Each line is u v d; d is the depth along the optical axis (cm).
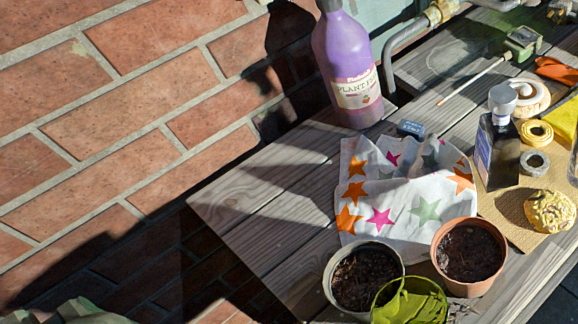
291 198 70.4
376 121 78.2
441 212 69.2
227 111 68.6
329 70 66.7
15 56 46.1
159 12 53.4
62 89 50.6
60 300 65.9
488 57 89.4
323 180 72.4
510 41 87.5
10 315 48.3
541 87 81.6
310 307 61.1
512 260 65.7
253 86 69.5
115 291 72.6
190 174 70.2
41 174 54.2
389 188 65.9
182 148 66.8
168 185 68.4
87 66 51.2
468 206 68.8
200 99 64.3
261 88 70.8
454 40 91.9
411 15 84.0
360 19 75.1
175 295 83.3
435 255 57.4
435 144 73.8
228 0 58.7
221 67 63.5
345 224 67.8
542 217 67.4
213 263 85.9
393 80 82.7
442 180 67.4
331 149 75.8
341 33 62.9
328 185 71.9
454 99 82.9
